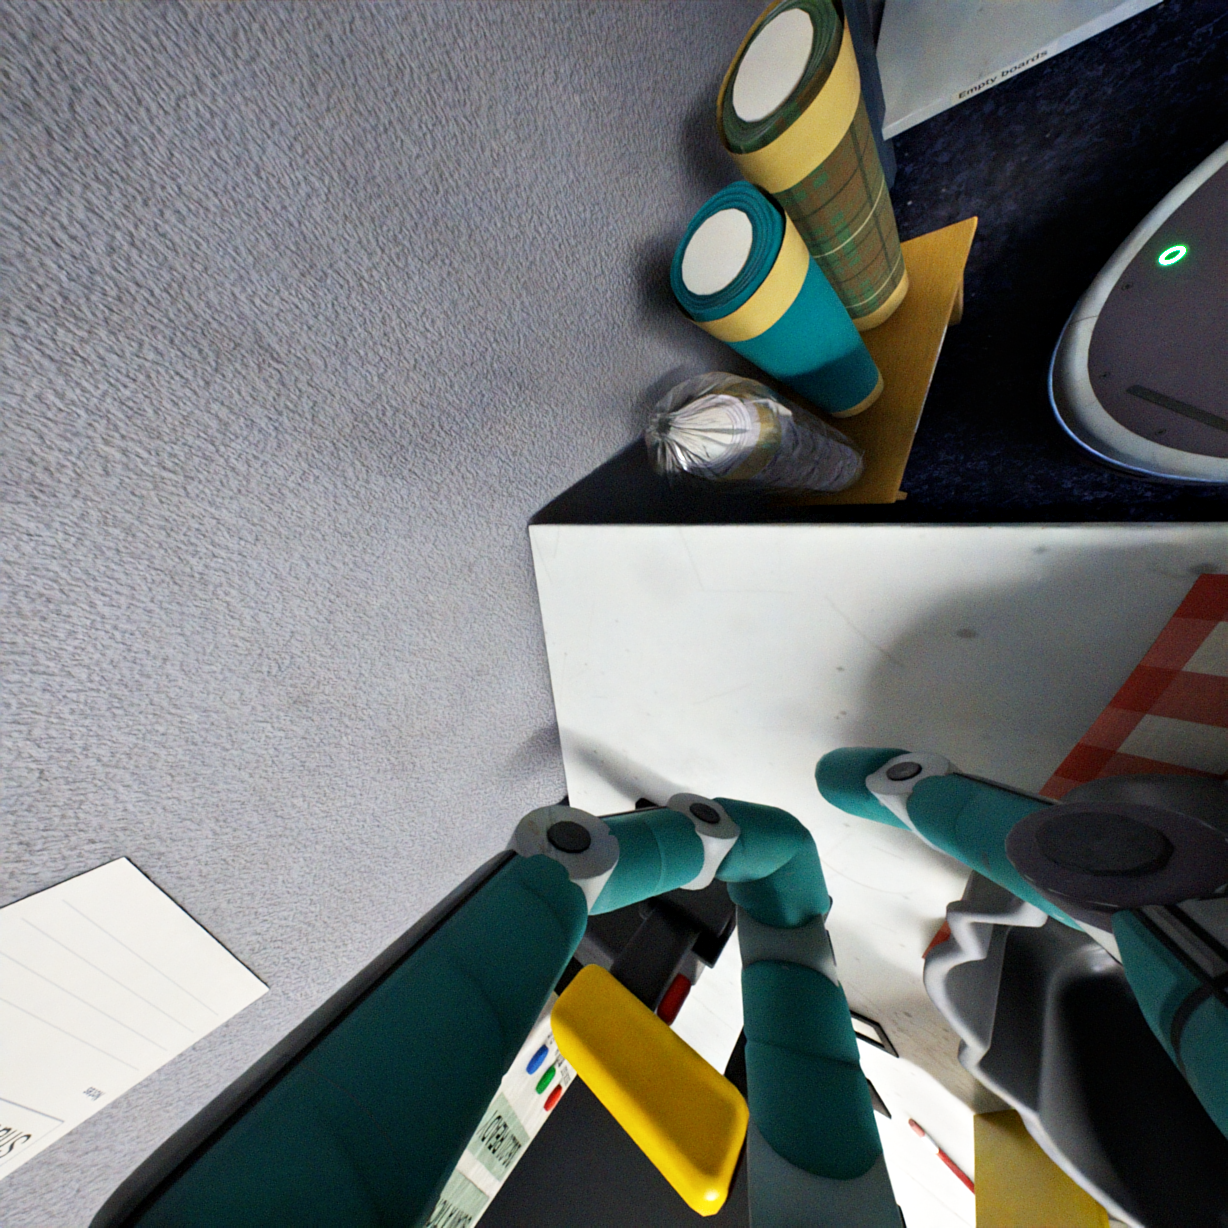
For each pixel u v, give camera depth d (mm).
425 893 375
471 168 238
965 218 636
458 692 338
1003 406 692
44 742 176
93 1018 215
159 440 177
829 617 204
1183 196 407
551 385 322
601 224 315
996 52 490
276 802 255
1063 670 156
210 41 158
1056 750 168
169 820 217
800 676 228
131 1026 229
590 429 367
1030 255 612
